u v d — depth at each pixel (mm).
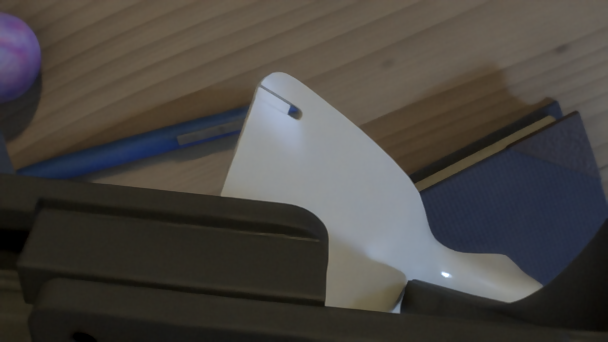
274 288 65
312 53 292
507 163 293
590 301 90
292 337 60
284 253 69
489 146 309
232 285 65
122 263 66
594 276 89
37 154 299
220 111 298
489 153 304
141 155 294
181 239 69
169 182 309
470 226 303
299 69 294
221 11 282
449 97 304
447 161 312
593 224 308
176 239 69
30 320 61
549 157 293
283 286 66
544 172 296
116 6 277
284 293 65
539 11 291
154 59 287
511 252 310
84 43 282
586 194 301
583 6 291
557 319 99
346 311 63
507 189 298
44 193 70
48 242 67
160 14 280
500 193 298
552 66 301
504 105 307
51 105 291
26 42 256
